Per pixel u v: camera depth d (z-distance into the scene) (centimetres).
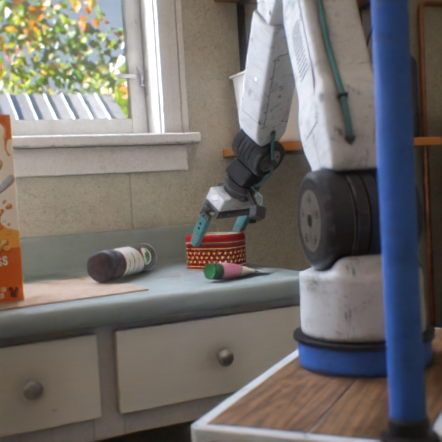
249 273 132.9
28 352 109.2
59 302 115.3
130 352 115.8
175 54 166.6
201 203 172.0
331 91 90.9
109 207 162.7
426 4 194.5
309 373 89.4
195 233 145.5
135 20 172.1
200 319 120.8
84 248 158.7
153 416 119.8
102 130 169.5
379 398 77.9
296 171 182.6
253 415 74.5
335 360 87.2
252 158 135.5
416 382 64.1
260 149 134.7
